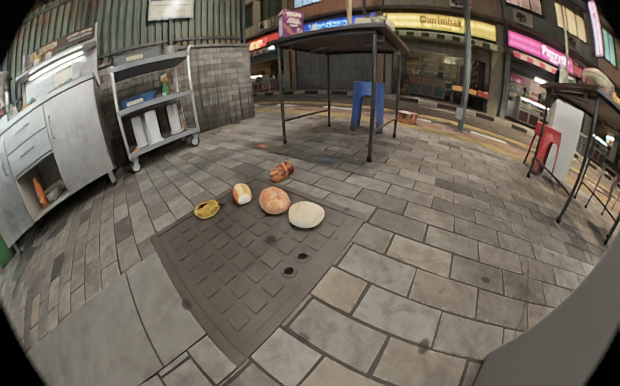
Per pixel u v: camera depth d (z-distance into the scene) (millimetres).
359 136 1527
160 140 1248
